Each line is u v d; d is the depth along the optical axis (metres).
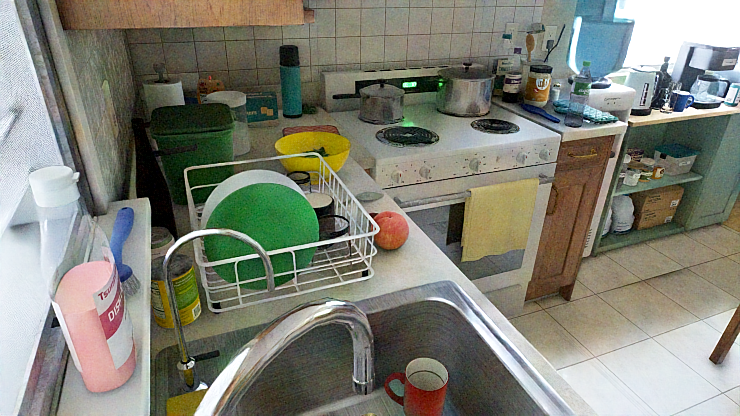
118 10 0.696
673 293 2.420
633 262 2.663
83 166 0.715
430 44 2.085
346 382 0.887
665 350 2.060
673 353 2.045
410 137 1.677
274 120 1.739
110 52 1.204
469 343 0.833
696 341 2.114
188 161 1.129
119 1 0.692
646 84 2.355
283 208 0.840
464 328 0.844
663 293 2.418
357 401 0.904
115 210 0.773
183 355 0.641
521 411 0.716
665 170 2.808
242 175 0.843
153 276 0.758
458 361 0.875
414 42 2.051
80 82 0.762
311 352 0.827
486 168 1.708
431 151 1.590
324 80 1.905
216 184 1.127
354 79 1.945
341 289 0.903
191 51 1.732
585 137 1.834
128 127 1.318
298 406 0.864
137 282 0.590
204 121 1.140
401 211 1.189
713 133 2.675
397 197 1.598
